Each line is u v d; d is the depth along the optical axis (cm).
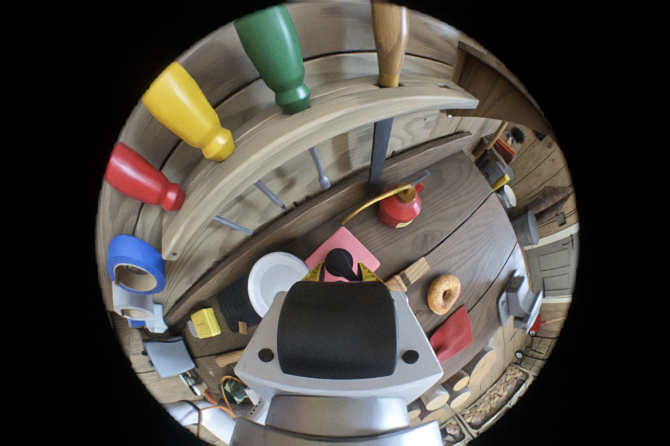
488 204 30.7
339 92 7.7
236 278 35.2
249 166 7.3
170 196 5.9
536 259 65.4
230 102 6.0
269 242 28.6
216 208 8.2
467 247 29.7
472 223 30.6
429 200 33.4
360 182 26.8
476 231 30.0
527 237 62.8
